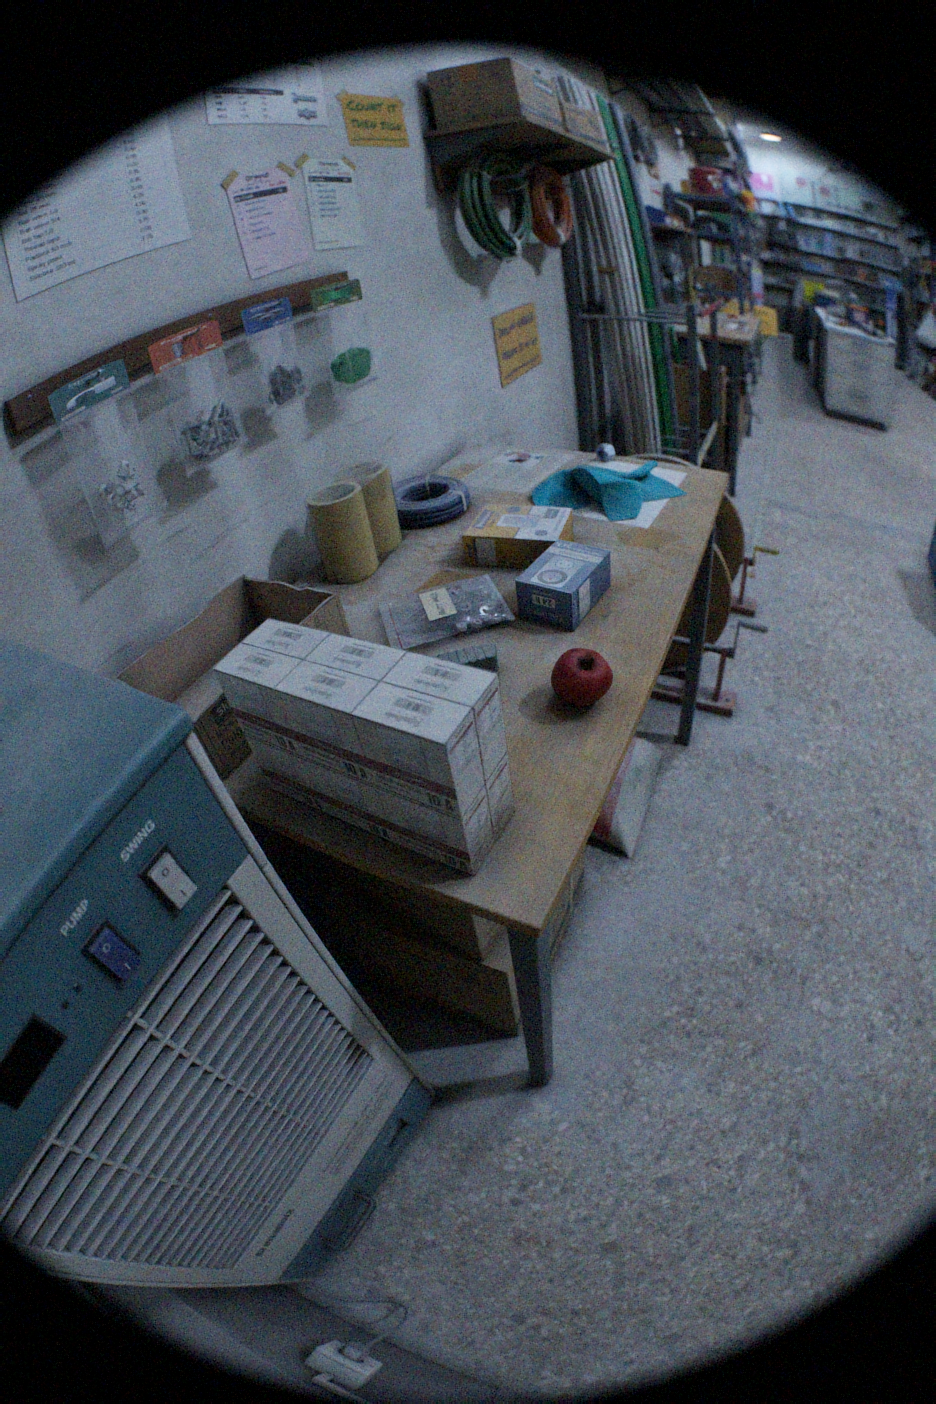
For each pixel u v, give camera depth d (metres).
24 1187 0.294
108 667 0.766
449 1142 1.034
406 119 0.822
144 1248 0.400
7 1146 0.264
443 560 1.018
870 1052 0.975
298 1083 0.621
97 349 0.579
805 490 2.819
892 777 1.478
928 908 1.173
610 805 1.462
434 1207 0.930
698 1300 0.682
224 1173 0.516
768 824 1.460
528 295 1.519
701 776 1.607
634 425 2.040
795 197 5.264
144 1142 0.406
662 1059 1.096
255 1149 0.559
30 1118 0.288
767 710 1.740
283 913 0.534
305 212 0.762
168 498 0.778
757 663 1.893
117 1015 0.368
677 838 1.482
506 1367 0.635
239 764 0.734
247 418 0.856
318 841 0.639
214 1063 0.489
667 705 1.814
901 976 1.077
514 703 0.747
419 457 1.299
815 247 5.790
